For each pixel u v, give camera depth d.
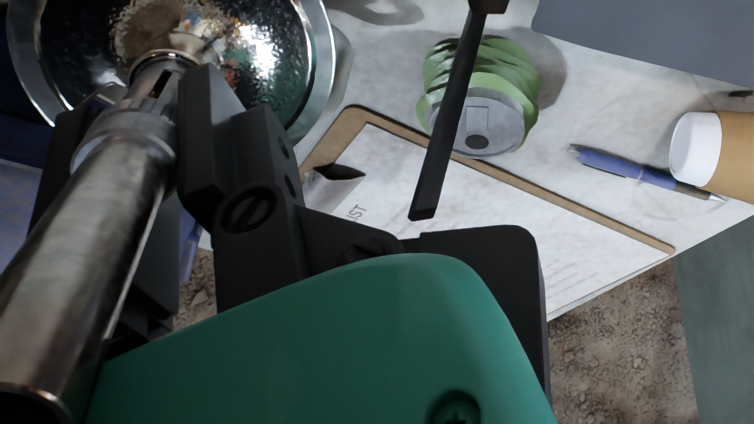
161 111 0.107
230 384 0.057
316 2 0.177
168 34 0.152
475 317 0.061
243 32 0.168
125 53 0.157
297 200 0.115
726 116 0.342
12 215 0.300
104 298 0.064
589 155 0.395
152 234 0.116
